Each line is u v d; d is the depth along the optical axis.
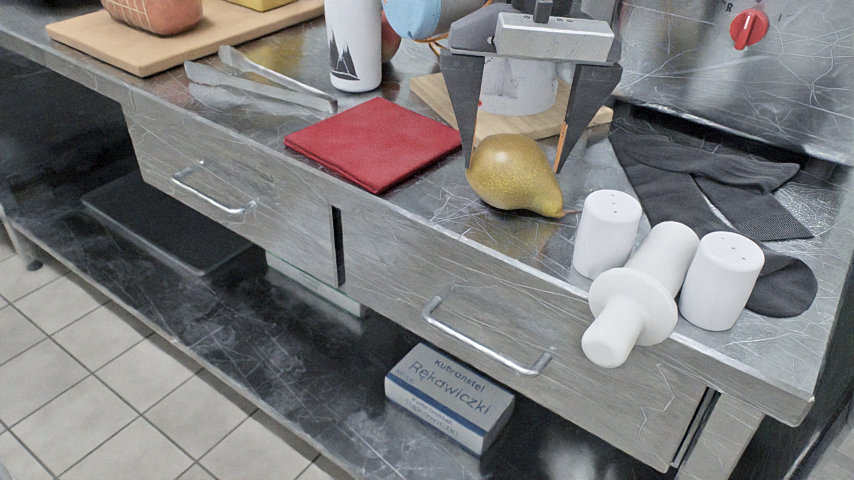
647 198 0.666
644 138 0.770
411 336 1.378
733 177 0.696
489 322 0.675
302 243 0.824
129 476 1.307
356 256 0.764
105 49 0.900
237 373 1.281
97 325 1.644
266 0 1.042
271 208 0.828
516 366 0.629
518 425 1.202
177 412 1.436
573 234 0.614
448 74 0.554
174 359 1.561
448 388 1.187
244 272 1.530
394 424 1.195
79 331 1.625
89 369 1.527
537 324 0.631
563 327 0.611
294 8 1.072
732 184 0.684
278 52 0.964
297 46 0.986
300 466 1.337
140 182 1.812
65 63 0.934
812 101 0.671
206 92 0.843
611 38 0.487
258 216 0.858
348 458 1.134
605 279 0.495
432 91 0.831
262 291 1.478
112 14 0.975
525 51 0.492
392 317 0.782
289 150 0.727
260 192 0.824
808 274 0.563
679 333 0.511
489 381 1.204
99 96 1.855
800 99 0.677
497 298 0.648
